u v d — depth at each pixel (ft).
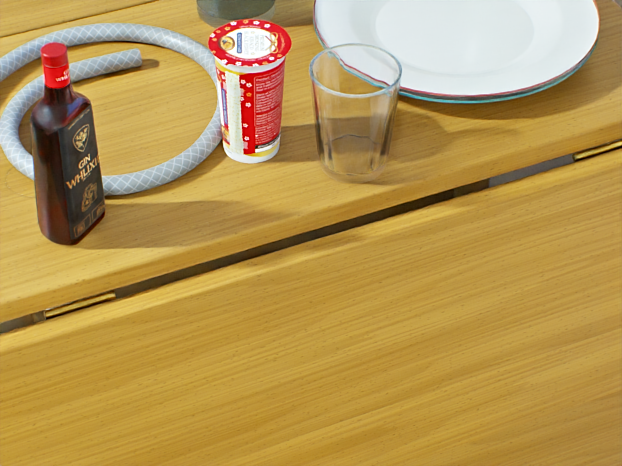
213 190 5.145
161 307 4.915
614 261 5.633
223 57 5.016
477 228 5.283
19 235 4.984
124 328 4.900
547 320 5.652
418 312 5.375
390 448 5.668
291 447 5.464
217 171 5.211
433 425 5.697
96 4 5.870
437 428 5.713
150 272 4.942
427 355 5.500
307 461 5.531
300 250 5.078
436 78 5.433
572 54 5.528
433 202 5.937
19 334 4.805
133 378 5.018
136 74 5.575
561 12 5.717
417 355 5.480
